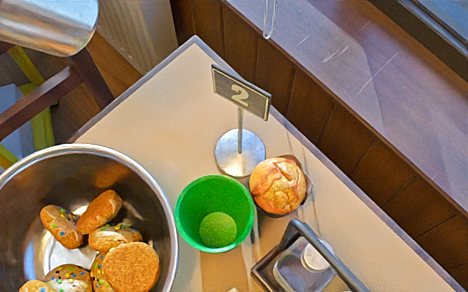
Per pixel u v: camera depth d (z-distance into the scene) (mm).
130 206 656
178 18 1252
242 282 639
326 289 630
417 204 976
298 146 697
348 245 654
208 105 717
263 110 524
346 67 894
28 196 627
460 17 866
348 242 655
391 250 651
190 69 735
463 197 818
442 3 875
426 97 876
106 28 1349
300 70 903
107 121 709
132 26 1164
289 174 594
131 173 603
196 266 645
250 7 934
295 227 460
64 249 650
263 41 933
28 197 628
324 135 1087
